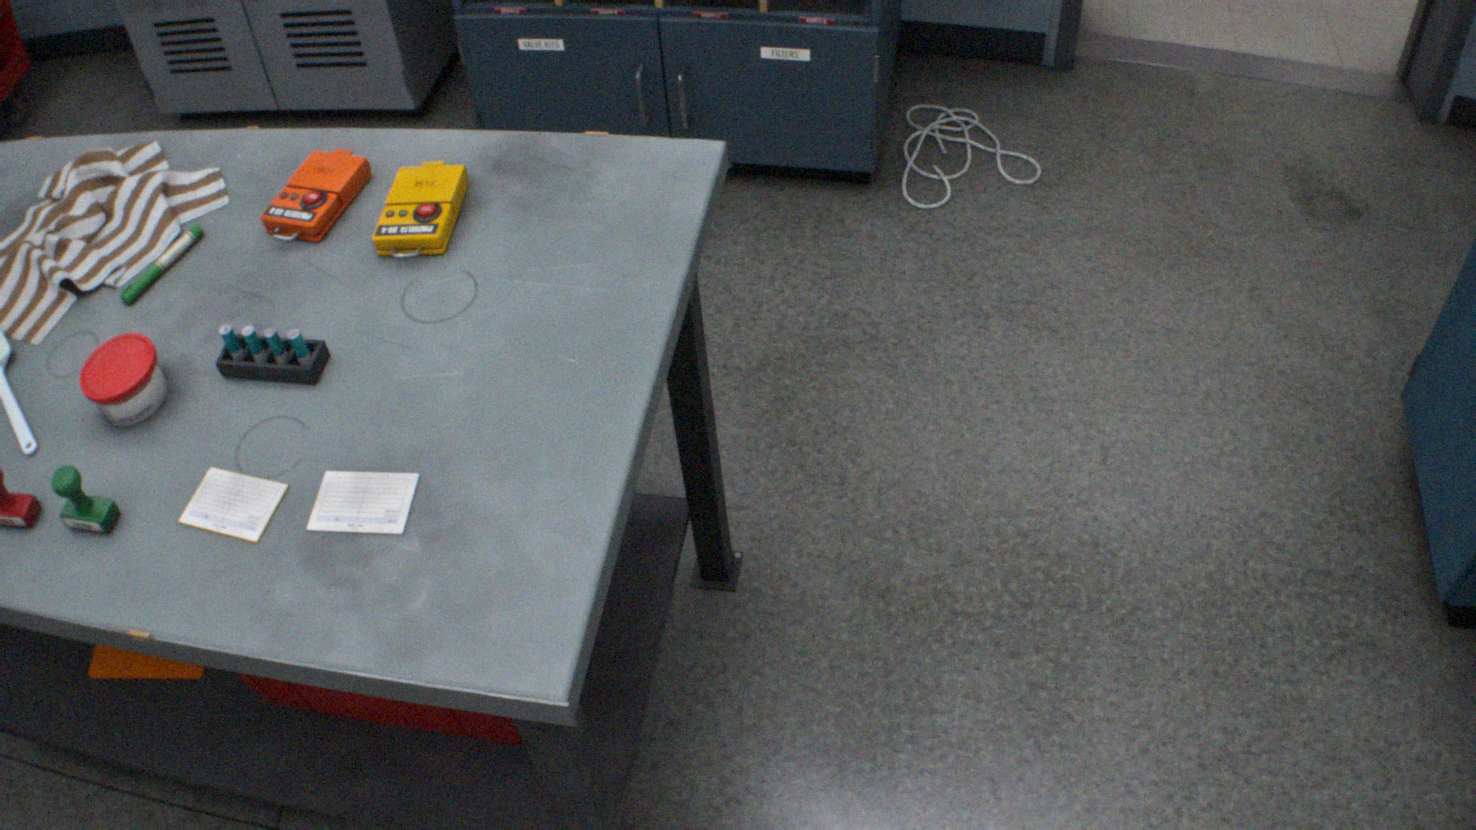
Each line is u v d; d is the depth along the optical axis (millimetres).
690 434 1750
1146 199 2672
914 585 2068
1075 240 2585
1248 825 1802
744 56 2374
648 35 2356
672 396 1685
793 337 2410
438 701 1019
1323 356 2389
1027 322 2436
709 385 1719
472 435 1154
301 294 1277
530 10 2349
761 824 1814
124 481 1123
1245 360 2380
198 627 1023
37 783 1809
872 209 2641
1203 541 2120
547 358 1213
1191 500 2173
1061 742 1893
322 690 1587
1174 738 1894
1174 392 2327
